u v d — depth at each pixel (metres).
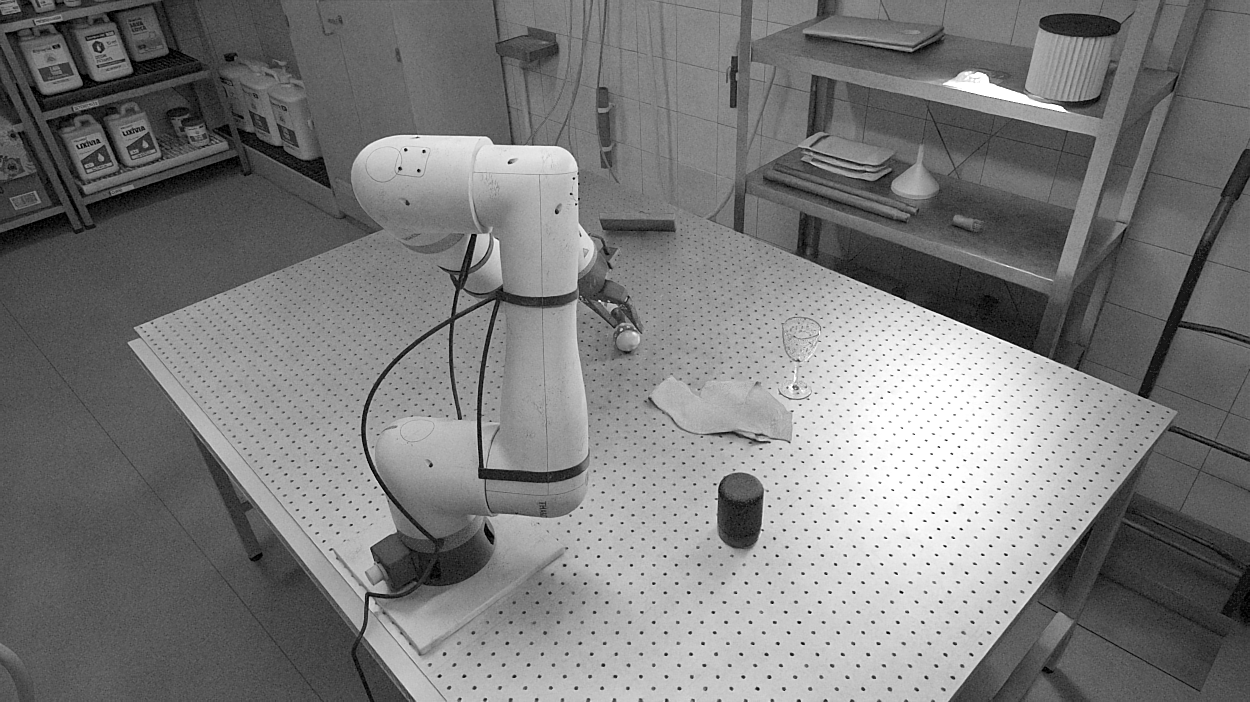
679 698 1.121
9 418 2.997
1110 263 2.053
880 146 2.383
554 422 1.110
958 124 2.193
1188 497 2.211
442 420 1.210
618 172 3.235
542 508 1.154
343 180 3.915
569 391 1.114
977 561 1.284
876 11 2.211
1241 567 1.958
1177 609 2.109
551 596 1.267
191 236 4.121
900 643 1.173
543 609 1.248
